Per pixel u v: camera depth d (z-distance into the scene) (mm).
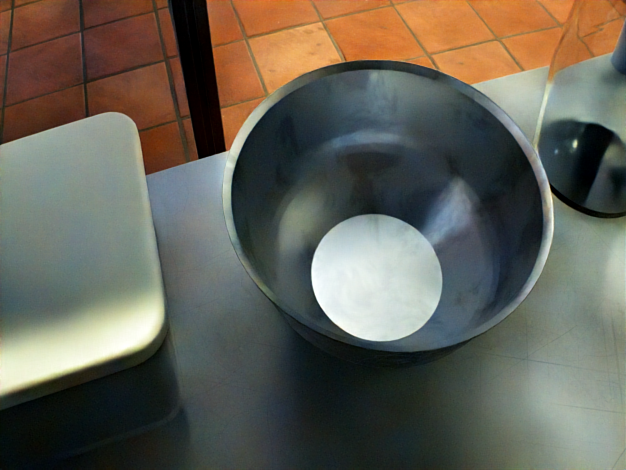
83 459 366
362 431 378
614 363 402
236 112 924
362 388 395
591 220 479
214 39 1041
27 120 925
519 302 320
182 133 901
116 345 298
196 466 365
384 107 460
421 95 448
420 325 420
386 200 478
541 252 342
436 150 462
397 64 444
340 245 461
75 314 309
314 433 377
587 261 454
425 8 1096
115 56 1019
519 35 1052
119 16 1096
